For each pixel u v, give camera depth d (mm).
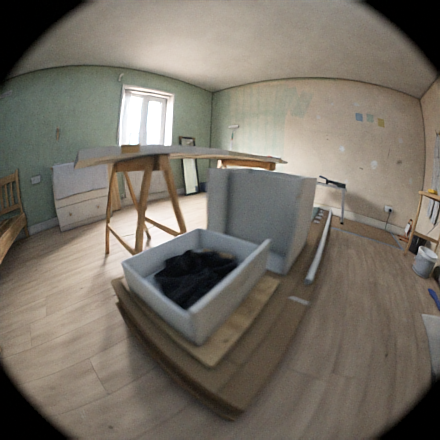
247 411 275
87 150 374
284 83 2127
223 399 197
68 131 1297
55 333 361
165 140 2838
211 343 315
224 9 584
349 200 2145
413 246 1069
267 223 730
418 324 332
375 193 1814
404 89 705
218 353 290
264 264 545
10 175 689
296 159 2537
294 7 392
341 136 1919
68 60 610
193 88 2668
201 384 225
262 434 182
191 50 1392
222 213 825
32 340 236
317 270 618
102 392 237
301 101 2101
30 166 969
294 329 364
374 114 1392
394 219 1659
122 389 284
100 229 1519
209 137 3488
